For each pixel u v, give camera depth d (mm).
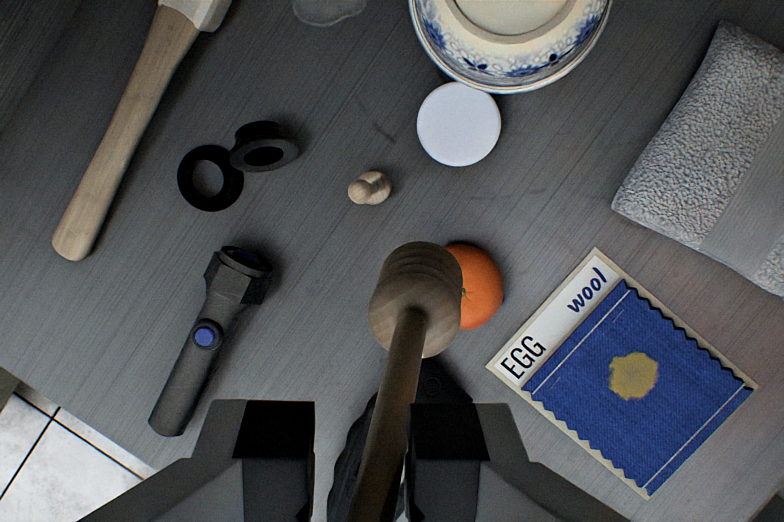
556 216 488
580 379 494
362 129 485
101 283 509
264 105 486
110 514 84
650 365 490
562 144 481
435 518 101
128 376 517
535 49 377
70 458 1493
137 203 499
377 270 498
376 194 465
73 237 491
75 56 487
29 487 1506
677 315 493
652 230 486
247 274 468
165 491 88
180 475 92
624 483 511
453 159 462
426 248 185
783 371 495
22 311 514
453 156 462
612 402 495
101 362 517
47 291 511
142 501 86
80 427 1482
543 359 500
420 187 489
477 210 489
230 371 513
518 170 485
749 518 510
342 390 511
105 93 490
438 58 452
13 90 474
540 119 479
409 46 477
